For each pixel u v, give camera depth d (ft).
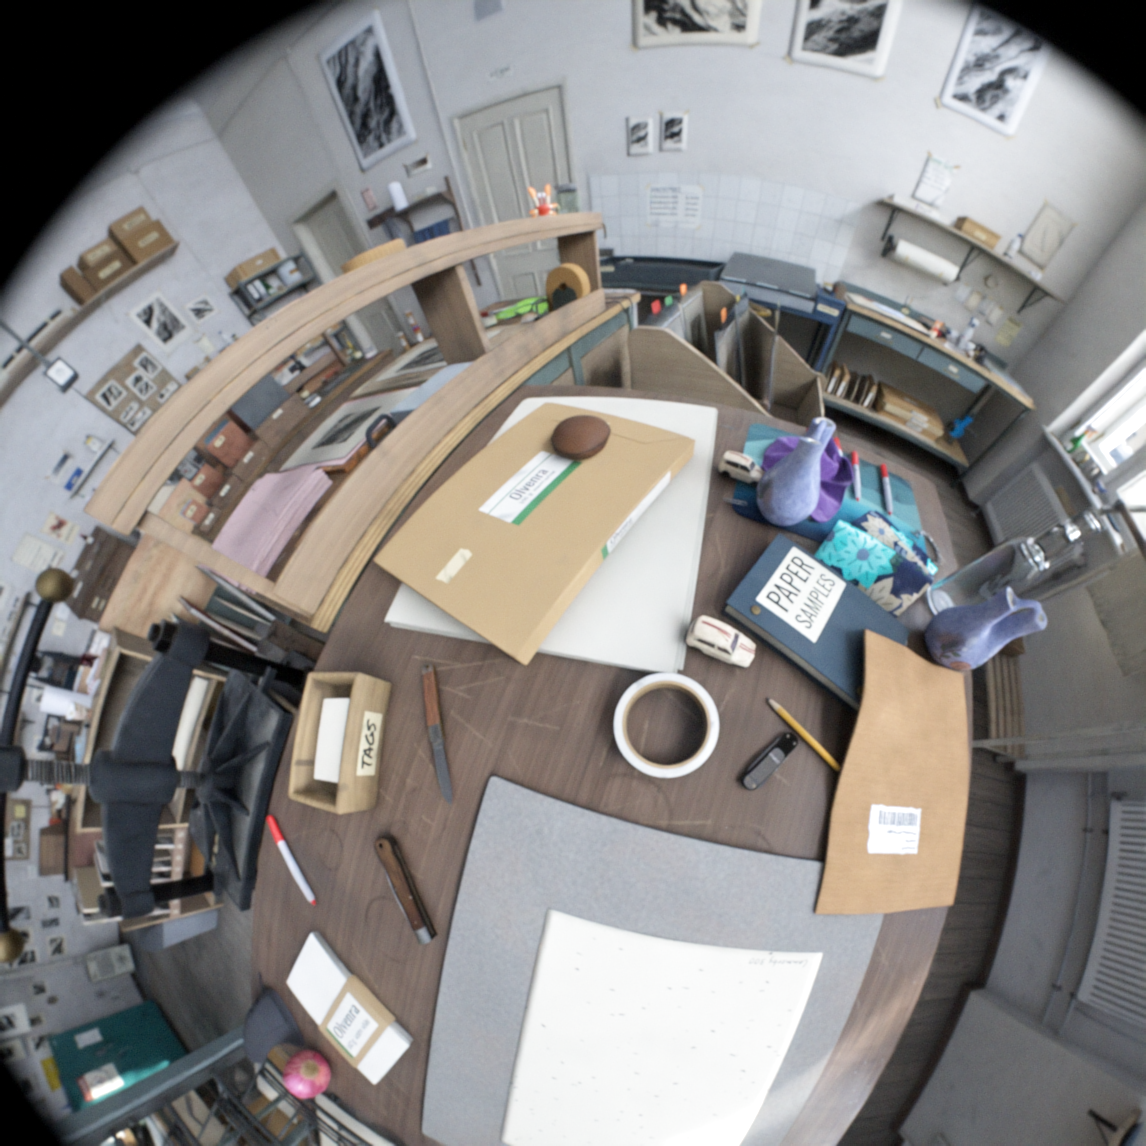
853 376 4.876
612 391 1.445
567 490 1.029
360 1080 0.436
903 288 2.953
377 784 0.824
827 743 0.873
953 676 0.920
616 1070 0.552
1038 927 1.981
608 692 0.924
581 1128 0.456
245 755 0.974
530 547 0.951
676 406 1.344
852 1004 0.596
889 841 0.756
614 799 0.835
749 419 1.357
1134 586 1.271
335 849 0.751
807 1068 0.526
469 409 1.431
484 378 1.398
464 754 0.867
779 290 3.316
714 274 3.385
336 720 0.780
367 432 1.061
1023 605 0.561
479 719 0.899
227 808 0.921
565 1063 0.556
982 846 3.141
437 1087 0.475
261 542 1.081
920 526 1.152
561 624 0.961
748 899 0.729
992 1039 1.456
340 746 0.756
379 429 1.406
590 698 0.919
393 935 0.678
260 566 1.081
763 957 0.671
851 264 2.998
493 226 0.712
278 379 4.128
